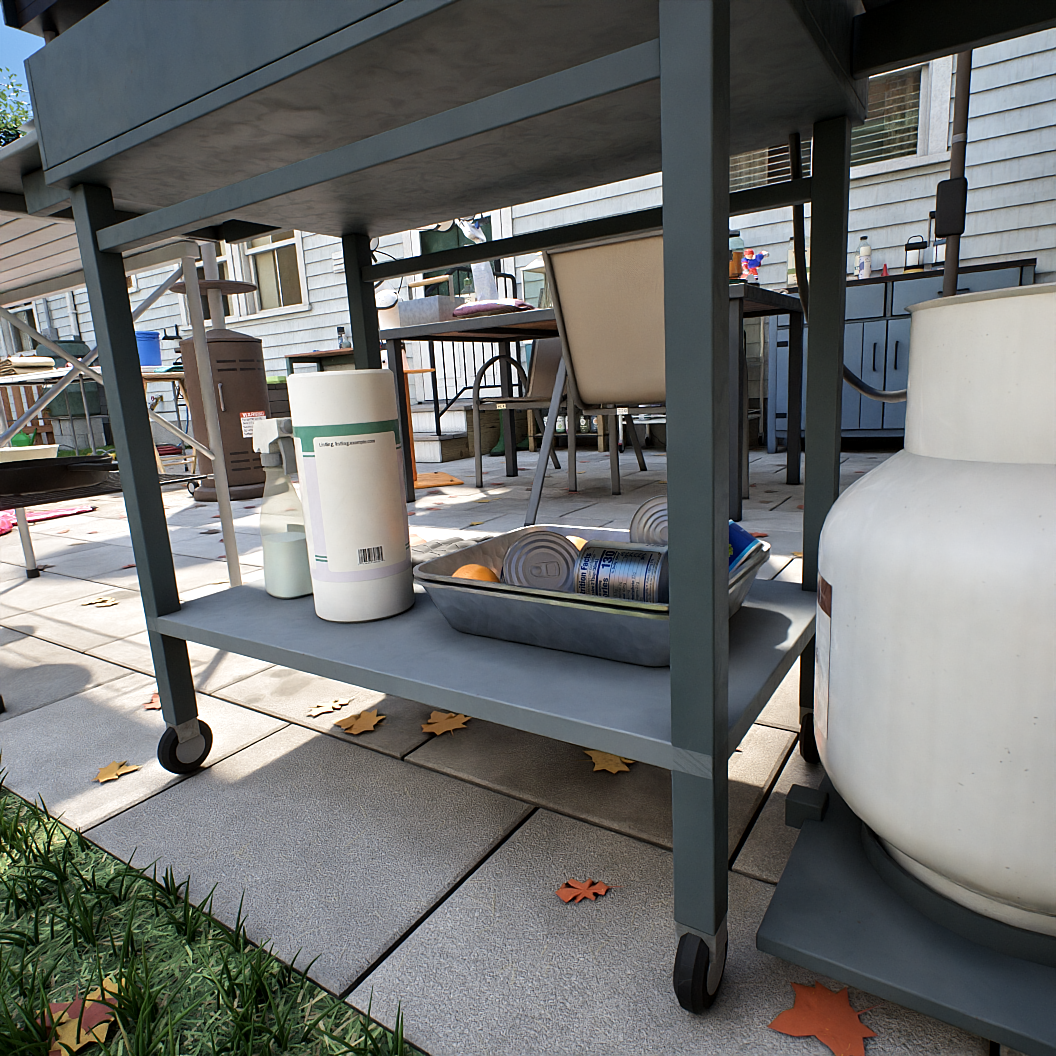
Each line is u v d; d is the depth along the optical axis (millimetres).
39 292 1706
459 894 679
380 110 621
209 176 773
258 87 565
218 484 1462
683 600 470
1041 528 420
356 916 658
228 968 575
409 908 664
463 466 4341
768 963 578
